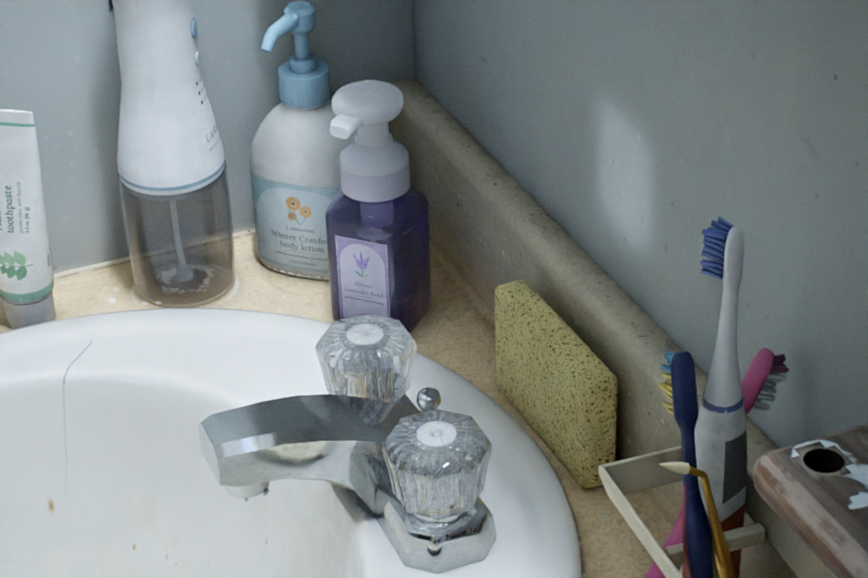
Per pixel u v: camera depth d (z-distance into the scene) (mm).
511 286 1048
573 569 929
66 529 1122
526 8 1046
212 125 1131
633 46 930
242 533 1085
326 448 937
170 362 1105
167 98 1099
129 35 1081
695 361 947
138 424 1104
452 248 1193
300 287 1190
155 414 1098
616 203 993
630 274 997
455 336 1135
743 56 829
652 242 962
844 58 753
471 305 1166
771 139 823
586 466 991
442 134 1177
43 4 1119
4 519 1113
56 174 1179
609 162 989
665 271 955
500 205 1100
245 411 945
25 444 1110
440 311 1161
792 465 659
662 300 967
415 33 1230
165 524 1114
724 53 844
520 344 1034
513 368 1053
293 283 1195
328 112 1146
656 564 875
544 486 986
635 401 975
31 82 1141
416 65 1242
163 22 1075
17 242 1120
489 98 1131
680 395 795
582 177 1027
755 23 813
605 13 952
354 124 1054
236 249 1234
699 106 878
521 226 1077
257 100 1210
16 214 1113
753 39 818
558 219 1073
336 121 1057
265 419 939
